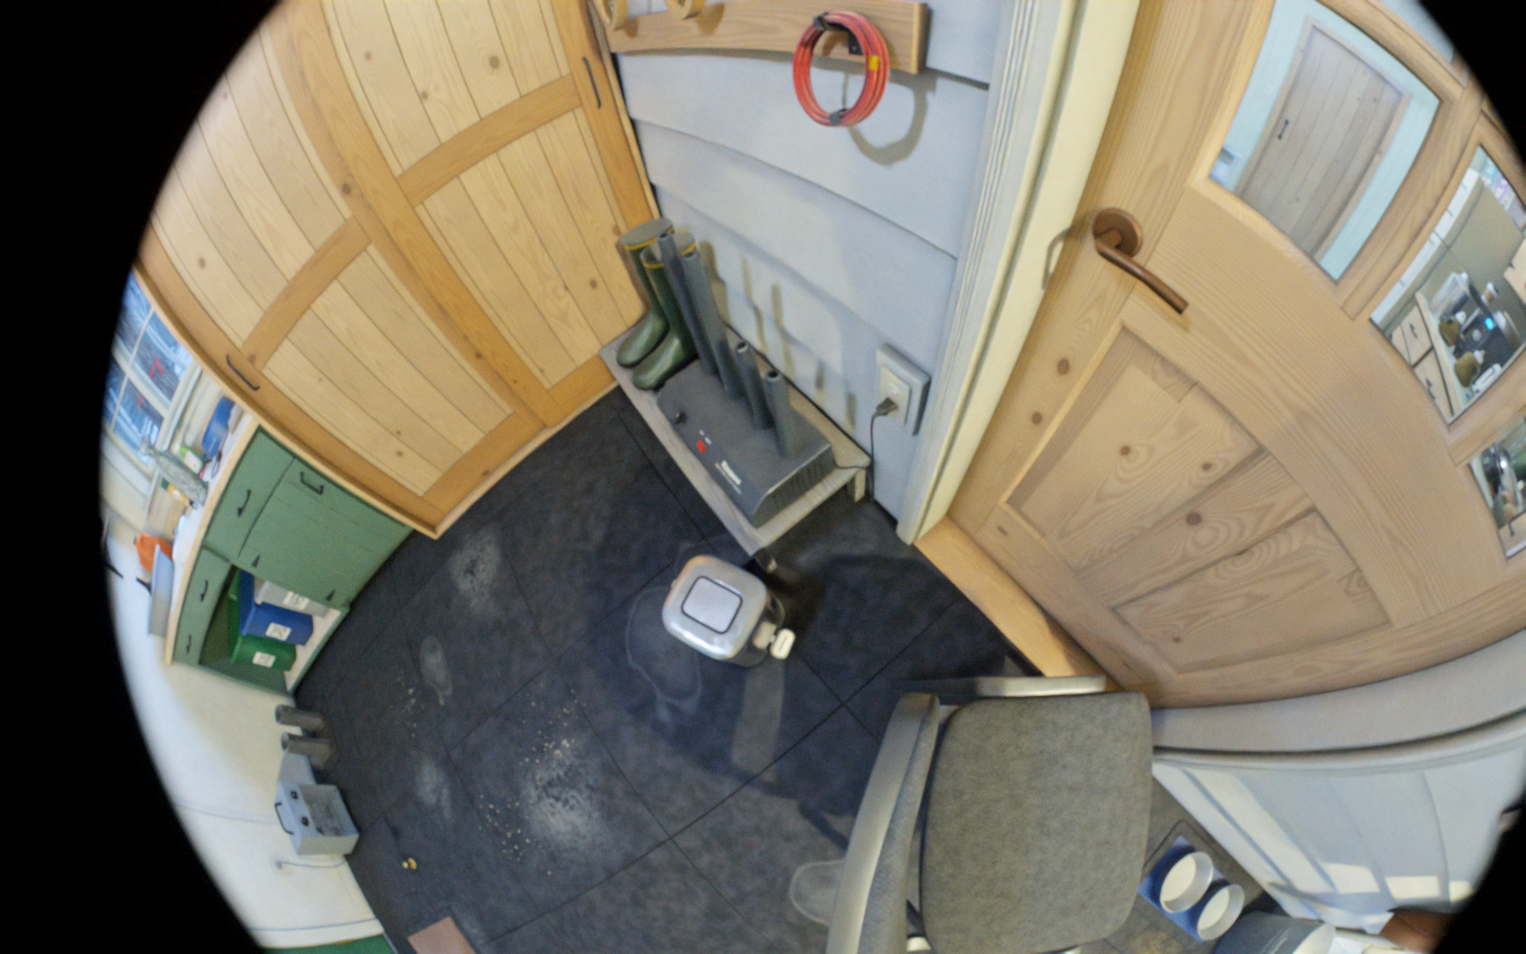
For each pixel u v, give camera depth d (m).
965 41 0.268
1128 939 0.667
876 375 0.804
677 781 0.952
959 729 0.606
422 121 0.460
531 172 0.782
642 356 1.243
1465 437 0.133
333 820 0.591
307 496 0.722
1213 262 0.327
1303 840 0.420
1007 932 0.440
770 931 0.765
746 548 1.007
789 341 1.079
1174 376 0.463
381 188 0.486
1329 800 0.352
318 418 0.664
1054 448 0.743
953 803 0.567
